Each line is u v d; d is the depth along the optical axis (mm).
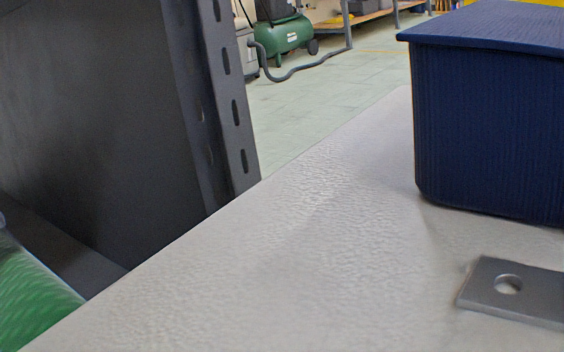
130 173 485
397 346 137
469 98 174
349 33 4065
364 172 249
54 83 523
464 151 185
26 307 384
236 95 324
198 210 432
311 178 252
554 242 166
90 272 616
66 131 553
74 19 433
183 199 440
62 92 517
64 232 733
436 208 206
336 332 148
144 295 178
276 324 155
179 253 203
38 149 656
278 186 249
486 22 191
